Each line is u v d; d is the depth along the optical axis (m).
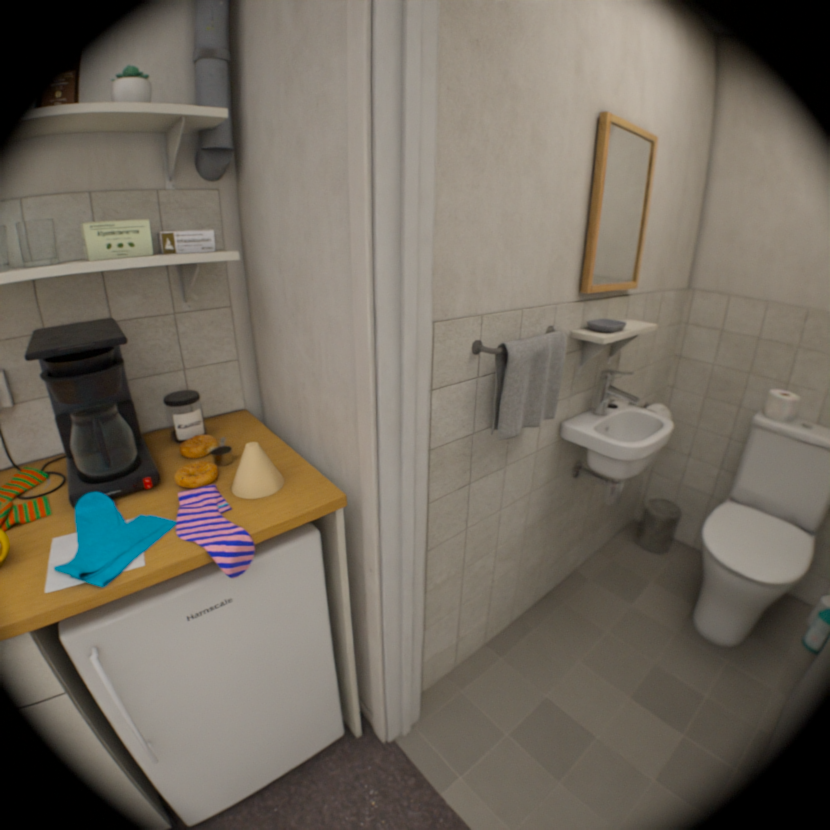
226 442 1.086
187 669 0.788
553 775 1.129
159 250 0.954
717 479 1.904
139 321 1.037
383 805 1.058
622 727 1.253
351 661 1.095
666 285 1.650
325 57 0.668
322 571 0.944
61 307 0.913
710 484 1.933
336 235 0.769
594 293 1.301
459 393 1.031
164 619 0.727
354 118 0.628
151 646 0.724
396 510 0.913
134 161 0.917
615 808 1.025
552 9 0.843
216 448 0.994
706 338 1.806
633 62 1.089
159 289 1.044
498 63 0.803
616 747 1.194
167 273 1.046
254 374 1.287
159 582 0.672
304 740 1.092
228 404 1.258
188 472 0.905
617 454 1.259
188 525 0.767
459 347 0.980
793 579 1.228
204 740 0.867
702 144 1.528
